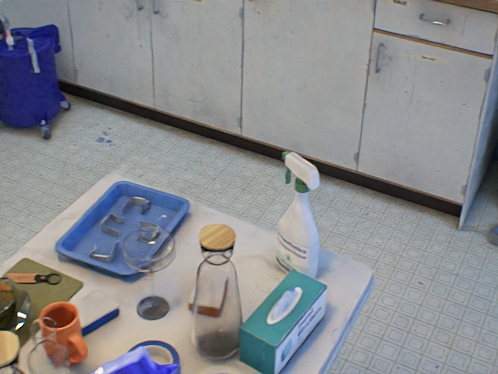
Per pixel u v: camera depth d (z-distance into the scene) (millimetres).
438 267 2924
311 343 1573
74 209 1917
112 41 3530
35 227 3070
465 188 2999
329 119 3158
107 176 2035
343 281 1724
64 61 3737
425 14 2758
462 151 2936
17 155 3482
